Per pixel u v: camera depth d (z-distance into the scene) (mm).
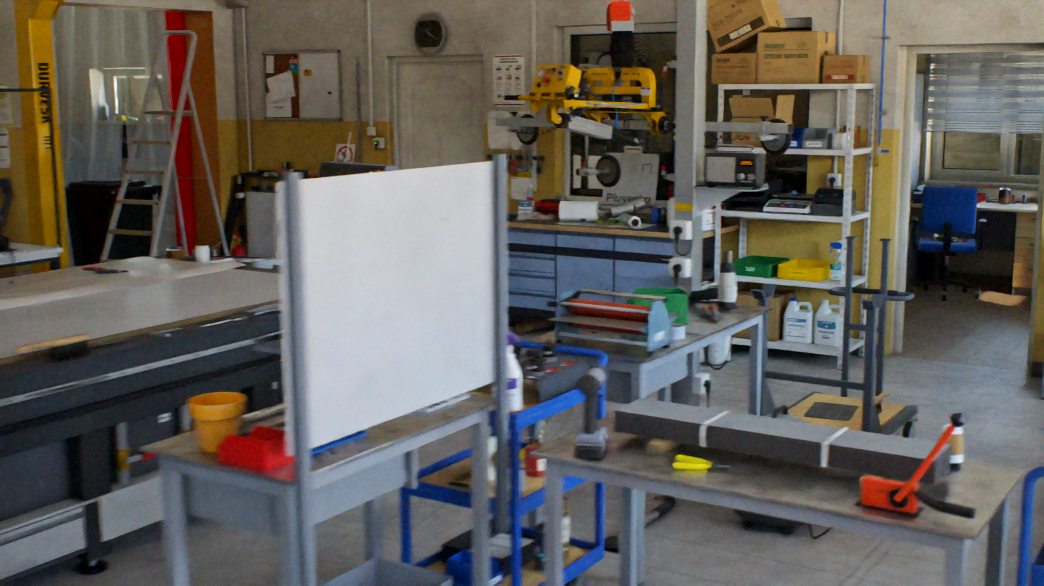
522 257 8748
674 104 7834
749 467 3245
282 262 2756
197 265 6545
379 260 3047
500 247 3458
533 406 3789
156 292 5670
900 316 8200
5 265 7258
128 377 4587
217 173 10907
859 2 7840
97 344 4564
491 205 3446
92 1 9605
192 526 5069
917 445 3120
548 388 3902
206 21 10710
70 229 10142
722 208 8451
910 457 3026
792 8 8085
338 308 2931
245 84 10862
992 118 10966
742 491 3054
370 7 10006
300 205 2749
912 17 7674
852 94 7480
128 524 4667
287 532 2911
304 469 2837
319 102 10440
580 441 3326
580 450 3326
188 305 5330
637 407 3504
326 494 3097
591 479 3327
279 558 4721
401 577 3766
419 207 3166
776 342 8044
